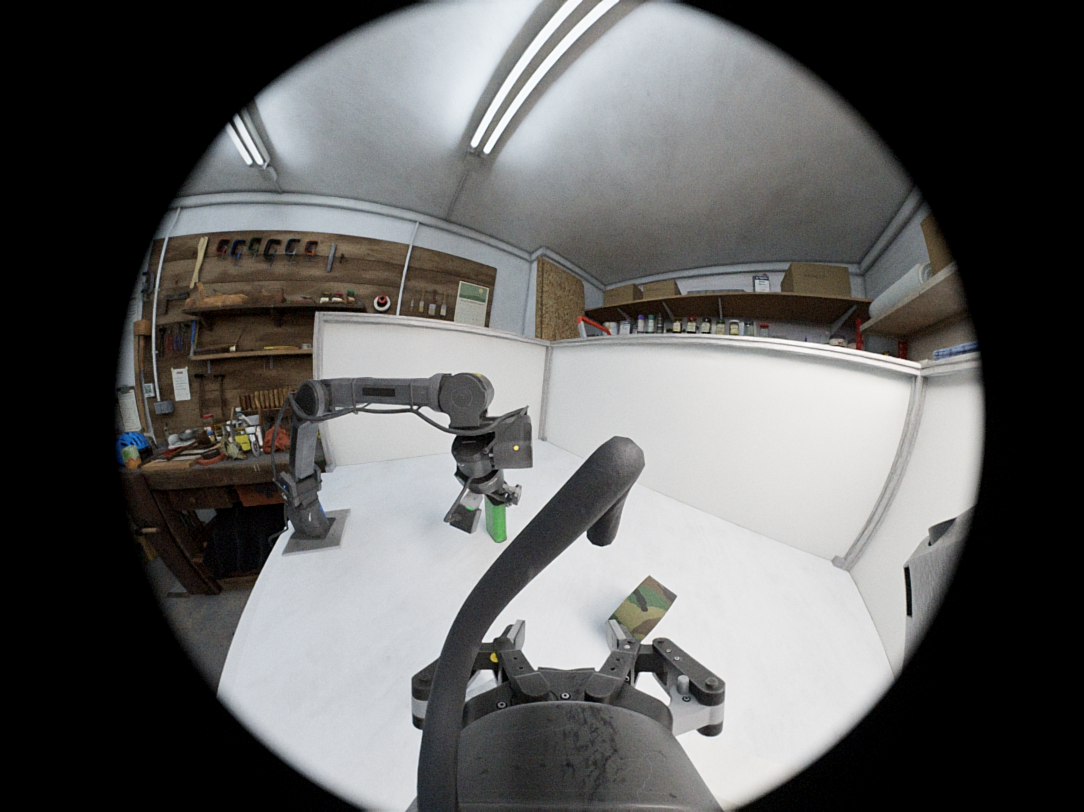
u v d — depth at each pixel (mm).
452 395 206
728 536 387
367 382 194
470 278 1301
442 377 215
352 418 542
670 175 493
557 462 899
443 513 458
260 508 364
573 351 978
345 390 188
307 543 198
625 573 326
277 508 448
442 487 577
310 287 577
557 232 1199
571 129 356
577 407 986
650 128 277
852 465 166
